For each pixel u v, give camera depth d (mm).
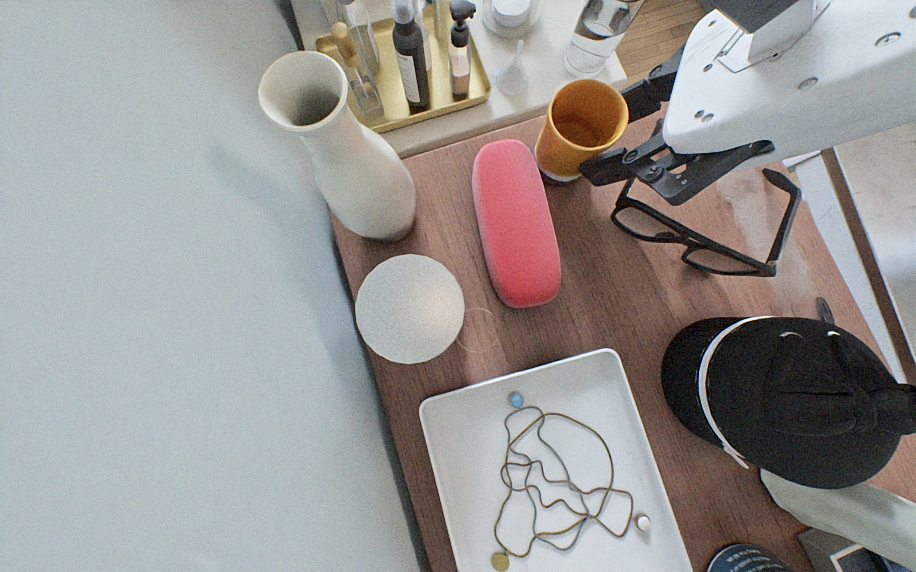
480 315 271
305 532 138
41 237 79
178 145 139
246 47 255
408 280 197
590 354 248
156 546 82
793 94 126
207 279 130
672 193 174
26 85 87
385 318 194
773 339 195
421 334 192
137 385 90
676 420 257
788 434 181
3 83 82
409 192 217
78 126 98
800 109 128
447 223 284
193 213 134
